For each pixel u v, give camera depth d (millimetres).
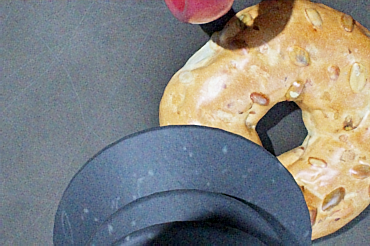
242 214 86
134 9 345
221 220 85
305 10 333
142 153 90
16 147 347
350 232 376
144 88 351
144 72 350
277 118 362
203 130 90
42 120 347
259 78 329
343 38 332
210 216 85
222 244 80
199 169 89
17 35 340
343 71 336
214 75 328
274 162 92
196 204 85
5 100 343
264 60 328
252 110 336
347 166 345
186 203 85
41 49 342
